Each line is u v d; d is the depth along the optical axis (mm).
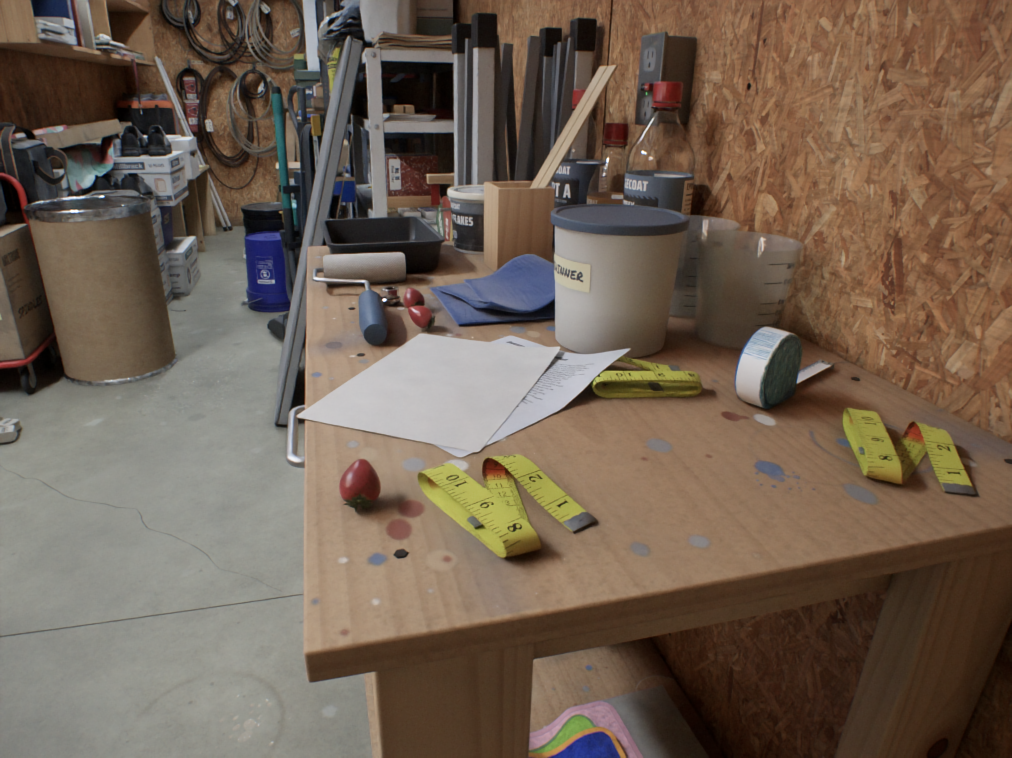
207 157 5407
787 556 357
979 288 499
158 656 1309
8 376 2596
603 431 489
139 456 2038
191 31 5048
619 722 912
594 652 1080
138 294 2500
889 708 496
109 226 2356
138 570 1547
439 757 385
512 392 548
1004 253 477
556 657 1070
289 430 634
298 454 2068
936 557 377
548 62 1253
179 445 2107
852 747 538
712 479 429
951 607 459
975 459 457
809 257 677
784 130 696
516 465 414
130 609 1428
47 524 1703
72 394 2449
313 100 4130
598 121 1150
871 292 602
